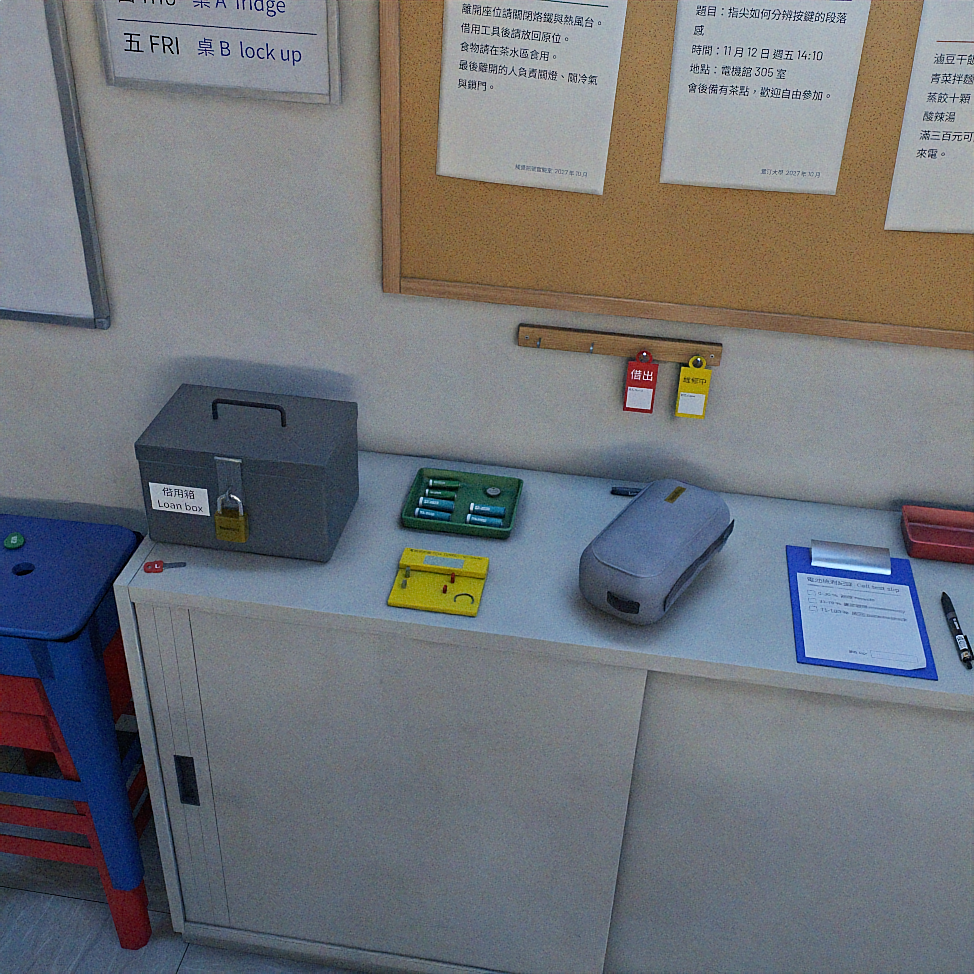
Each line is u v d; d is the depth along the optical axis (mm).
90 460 1818
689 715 1448
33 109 1510
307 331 1637
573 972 1730
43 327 1700
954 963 1619
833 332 1503
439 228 1513
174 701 1549
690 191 1437
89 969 1826
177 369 1704
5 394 1775
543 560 1519
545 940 1700
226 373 1695
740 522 1609
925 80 1327
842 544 1542
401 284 1559
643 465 1671
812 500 1659
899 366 1531
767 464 1639
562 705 1447
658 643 1391
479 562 1481
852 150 1381
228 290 1621
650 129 1404
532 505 1624
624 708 1434
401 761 1545
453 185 1479
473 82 1404
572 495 1649
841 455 1614
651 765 1504
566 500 1638
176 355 1691
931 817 1478
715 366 1571
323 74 1424
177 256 1605
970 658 1376
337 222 1543
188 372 1704
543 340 1575
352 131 1474
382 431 1707
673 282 1504
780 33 1323
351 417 1520
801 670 1360
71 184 1558
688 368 1551
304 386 1686
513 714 1468
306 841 1662
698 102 1378
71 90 1487
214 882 1745
